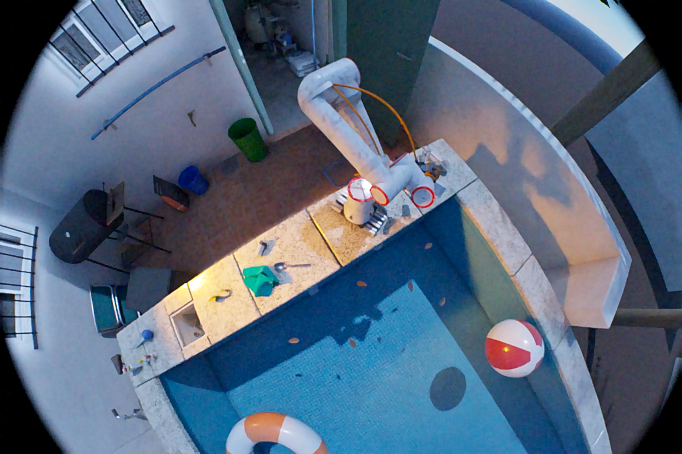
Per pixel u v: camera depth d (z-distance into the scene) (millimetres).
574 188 840
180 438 587
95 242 953
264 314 817
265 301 829
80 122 662
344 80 502
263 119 1835
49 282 646
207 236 1731
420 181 571
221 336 774
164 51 770
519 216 1368
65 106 511
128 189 1376
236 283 848
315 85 468
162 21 618
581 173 812
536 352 610
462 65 1067
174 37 739
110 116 818
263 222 1780
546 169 971
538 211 1176
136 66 715
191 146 1563
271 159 1990
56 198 800
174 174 1670
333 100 542
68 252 790
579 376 677
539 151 957
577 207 867
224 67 1153
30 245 549
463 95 1231
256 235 1743
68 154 715
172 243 1700
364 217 858
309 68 2380
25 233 513
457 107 1351
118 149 1043
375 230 902
